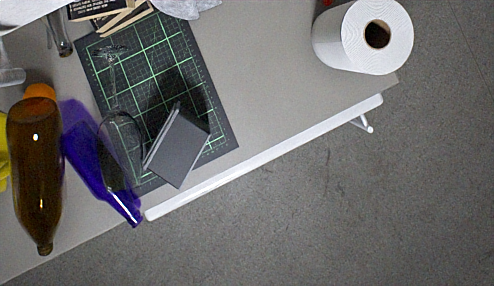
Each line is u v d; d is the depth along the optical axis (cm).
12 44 93.5
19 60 93.3
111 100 92.3
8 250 90.3
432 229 177.0
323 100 92.4
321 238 176.9
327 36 79.6
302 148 179.7
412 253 176.3
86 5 80.0
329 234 177.0
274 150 96.9
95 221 90.6
